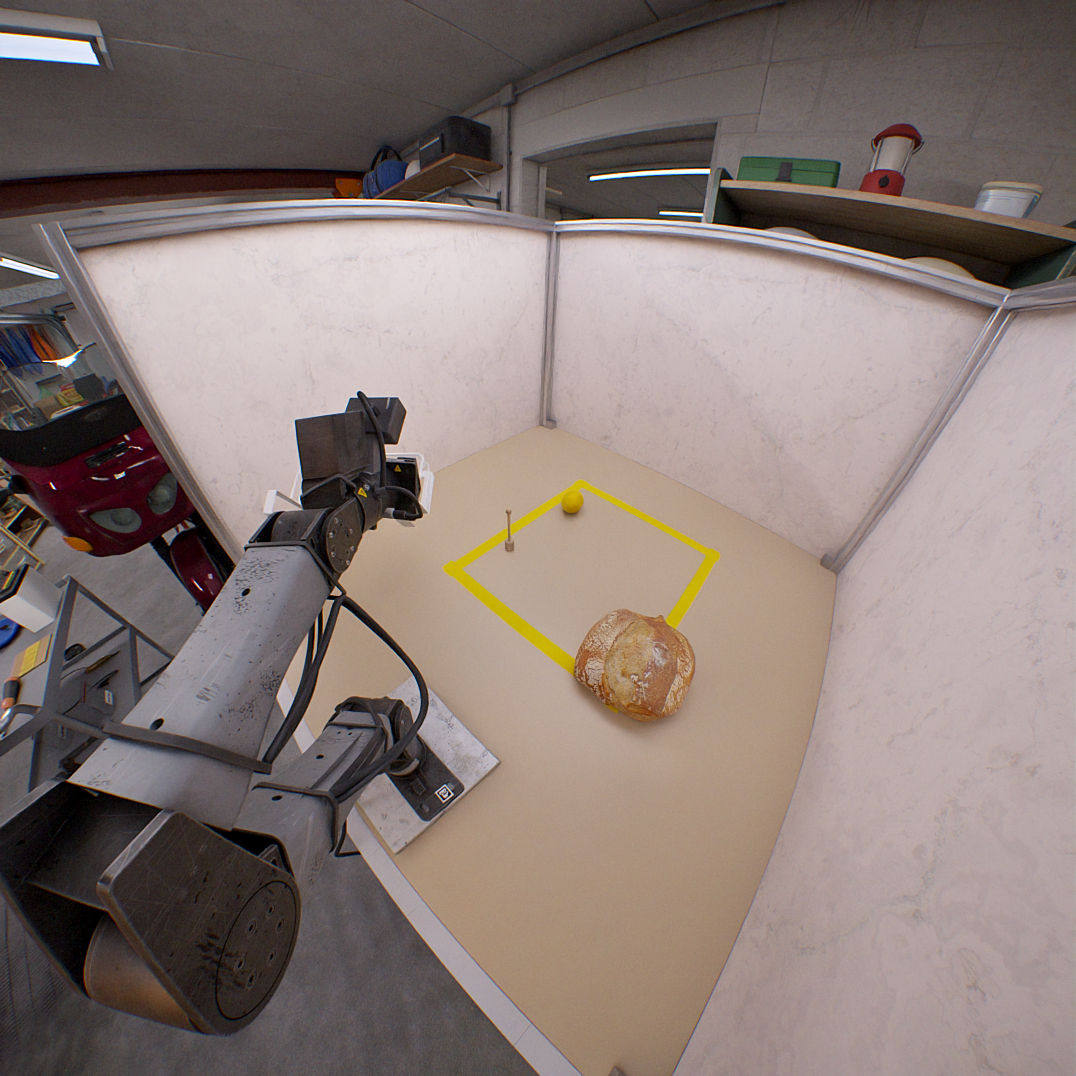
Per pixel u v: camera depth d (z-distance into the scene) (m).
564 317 0.935
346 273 0.492
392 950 0.573
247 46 0.451
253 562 0.178
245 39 0.426
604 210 3.196
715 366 0.721
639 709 0.428
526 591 0.656
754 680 0.505
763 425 0.710
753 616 0.612
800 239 0.423
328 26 0.466
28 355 1.822
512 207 1.276
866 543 0.592
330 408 0.624
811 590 0.661
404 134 1.233
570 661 0.546
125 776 0.064
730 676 0.515
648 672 0.436
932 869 0.121
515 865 0.306
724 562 0.728
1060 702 0.102
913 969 0.086
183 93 0.527
